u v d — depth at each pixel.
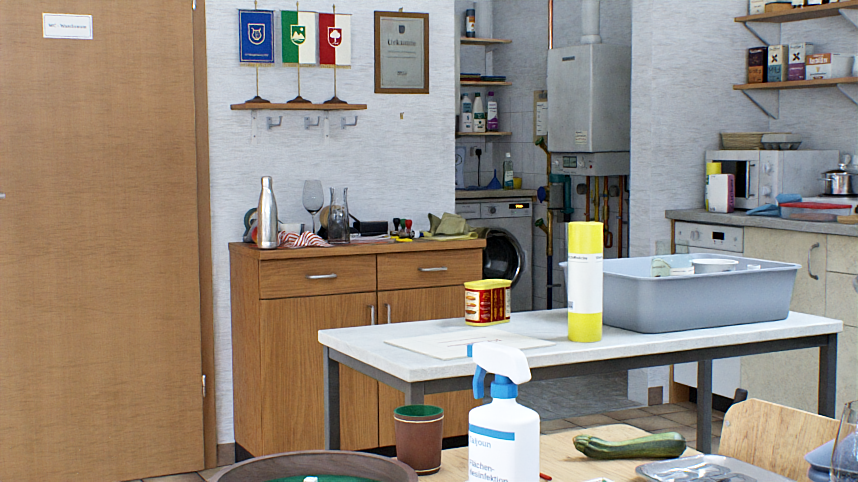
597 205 6.438
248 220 4.093
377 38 4.321
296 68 4.202
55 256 3.830
